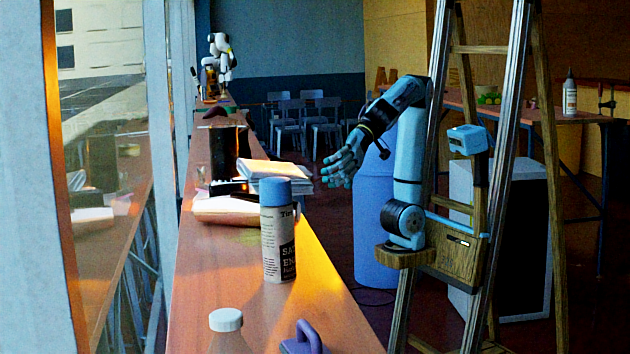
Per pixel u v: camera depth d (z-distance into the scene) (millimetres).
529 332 3431
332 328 1088
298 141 10562
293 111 10458
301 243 1568
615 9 7848
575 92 3883
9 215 494
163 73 2128
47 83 488
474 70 7563
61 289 513
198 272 1383
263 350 1013
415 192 2174
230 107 4686
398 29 8547
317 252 1496
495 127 5634
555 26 7744
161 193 2204
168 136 2171
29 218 497
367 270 4226
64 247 516
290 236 1300
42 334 517
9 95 476
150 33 2095
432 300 3967
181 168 3888
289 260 1306
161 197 2207
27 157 488
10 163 486
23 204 494
